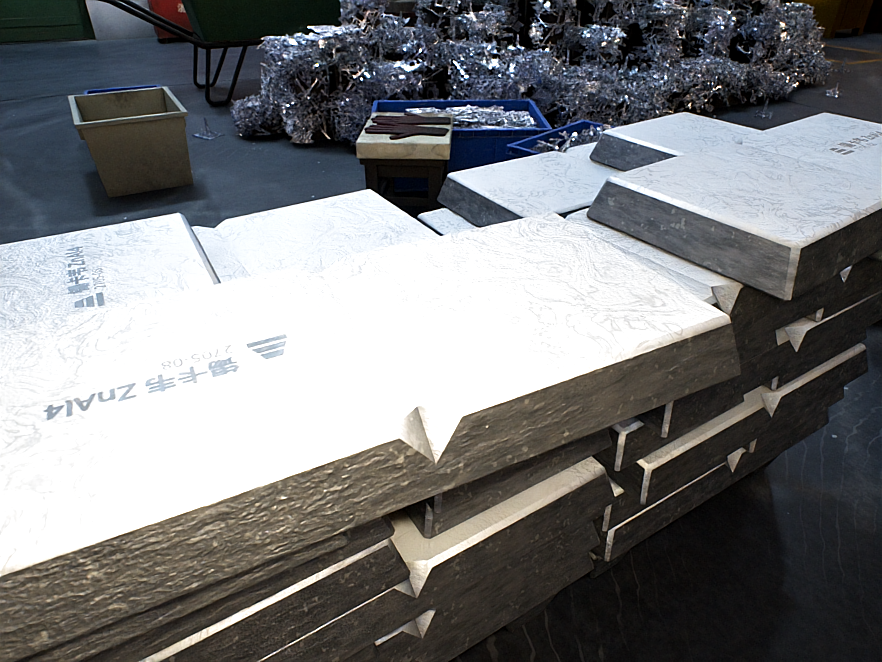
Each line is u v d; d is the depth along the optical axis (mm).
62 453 294
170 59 4143
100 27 4773
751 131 929
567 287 430
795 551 883
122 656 387
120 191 2036
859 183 606
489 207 833
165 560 271
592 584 838
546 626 788
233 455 293
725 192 585
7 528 257
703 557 875
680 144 872
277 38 2519
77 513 264
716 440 722
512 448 344
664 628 786
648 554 879
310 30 3096
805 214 540
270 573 338
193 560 277
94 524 259
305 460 292
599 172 912
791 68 3395
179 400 327
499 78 2492
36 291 518
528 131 1982
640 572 854
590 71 2644
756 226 519
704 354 396
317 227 743
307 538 300
